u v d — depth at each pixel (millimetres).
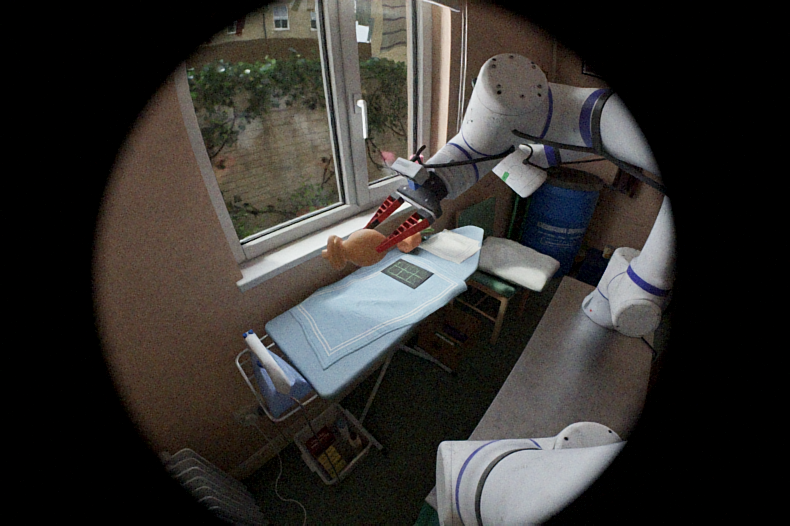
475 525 279
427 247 1202
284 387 580
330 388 653
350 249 496
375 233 500
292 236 968
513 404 721
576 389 734
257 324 896
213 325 775
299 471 1180
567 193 1852
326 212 1061
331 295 952
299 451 1261
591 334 901
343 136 950
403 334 797
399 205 548
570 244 2071
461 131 453
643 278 646
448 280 992
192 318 717
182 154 548
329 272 1049
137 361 630
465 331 1812
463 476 325
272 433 1184
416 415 1401
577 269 2409
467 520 288
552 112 342
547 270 1449
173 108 490
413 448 1259
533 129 363
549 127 357
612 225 2195
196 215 627
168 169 539
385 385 1561
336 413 1346
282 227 954
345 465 1153
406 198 531
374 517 1014
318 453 1223
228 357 857
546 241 2125
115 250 510
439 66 1089
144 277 584
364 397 1503
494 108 330
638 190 1900
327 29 740
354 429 1264
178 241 617
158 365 682
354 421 1238
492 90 314
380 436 1317
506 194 2151
